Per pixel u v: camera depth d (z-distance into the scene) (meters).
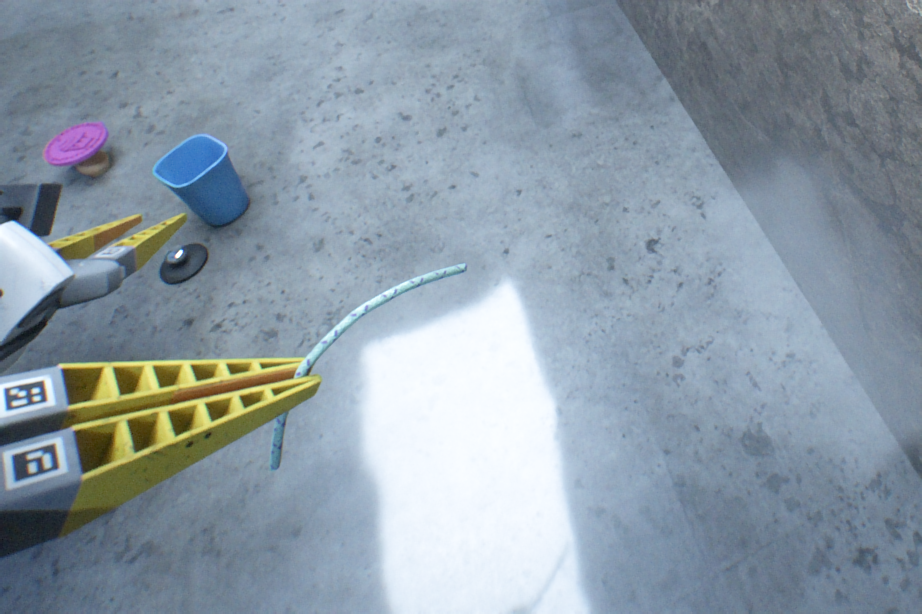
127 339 0.667
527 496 0.558
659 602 0.504
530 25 1.051
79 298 0.533
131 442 0.238
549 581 0.515
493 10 1.082
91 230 0.630
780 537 0.534
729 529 0.539
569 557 0.526
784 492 0.558
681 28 0.829
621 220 0.768
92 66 0.988
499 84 0.947
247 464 0.579
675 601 0.504
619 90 0.935
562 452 0.584
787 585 0.511
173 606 0.506
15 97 0.939
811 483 0.563
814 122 0.571
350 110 0.911
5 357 0.462
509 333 0.667
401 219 0.773
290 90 0.943
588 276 0.714
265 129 0.885
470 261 0.730
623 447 0.586
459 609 0.502
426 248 0.743
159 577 0.520
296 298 0.699
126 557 0.530
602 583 0.513
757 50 0.639
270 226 0.768
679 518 0.545
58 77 0.970
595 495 0.558
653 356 0.647
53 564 0.527
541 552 0.529
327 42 1.024
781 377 0.630
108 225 0.646
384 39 1.028
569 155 0.844
